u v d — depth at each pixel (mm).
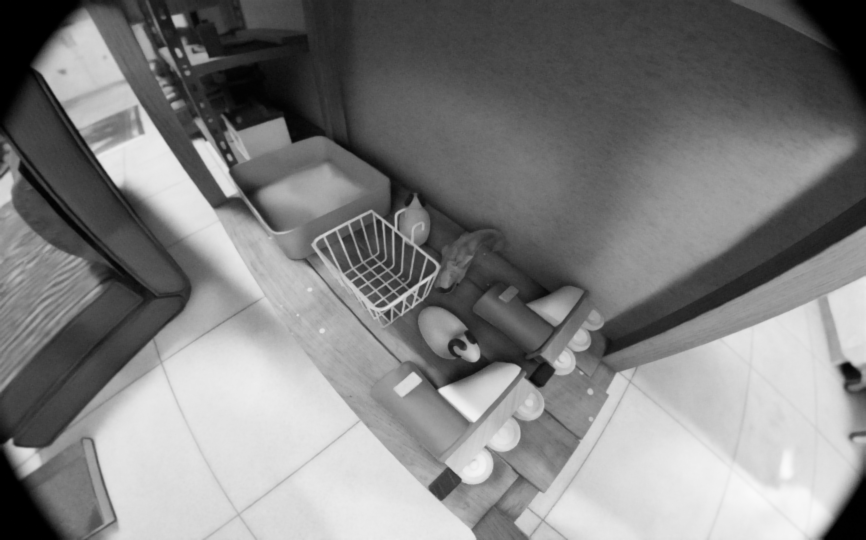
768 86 179
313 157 832
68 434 380
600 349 561
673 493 487
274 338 635
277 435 505
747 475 503
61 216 300
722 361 732
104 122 1373
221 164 1061
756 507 445
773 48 152
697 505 465
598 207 454
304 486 454
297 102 1052
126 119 1388
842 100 130
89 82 1729
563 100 374
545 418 463
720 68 204
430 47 463
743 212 278
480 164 593
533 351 489
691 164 299
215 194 671
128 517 328
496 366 451
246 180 714
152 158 1073
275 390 562
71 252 348
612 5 235
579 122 381
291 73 921
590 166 417
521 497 392
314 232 580
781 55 151
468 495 375
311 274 594
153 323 560
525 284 646
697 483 499
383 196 664
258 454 474
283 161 762
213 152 1122
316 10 487
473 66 436
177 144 502
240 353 598
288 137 848
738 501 461
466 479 352
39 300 365
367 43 560
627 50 264
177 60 424
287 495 437
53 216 288
